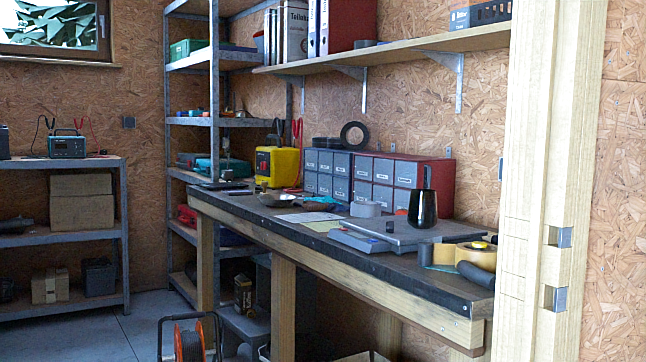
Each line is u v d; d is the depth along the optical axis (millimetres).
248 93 3464
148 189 3605
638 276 968
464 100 1813
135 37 3452
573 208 832
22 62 3152
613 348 955
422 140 2008
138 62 3478
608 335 943
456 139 1854
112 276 3231
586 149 831
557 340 851
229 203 2127
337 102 2521
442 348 1964
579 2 783
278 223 1735
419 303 1145
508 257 917
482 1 1651
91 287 3179
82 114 3350
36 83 3205
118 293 3269
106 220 3177
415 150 2046
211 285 2688
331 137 2372
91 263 3266
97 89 3376
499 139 1689
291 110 2939
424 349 2053
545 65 823
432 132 1958
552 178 835
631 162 916
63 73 3271
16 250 3257
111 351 2736
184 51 3218
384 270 1240
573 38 793
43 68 3214
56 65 3247
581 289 867
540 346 869
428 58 1959
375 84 2251
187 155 3404
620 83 874
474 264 1175
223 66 3436
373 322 2344
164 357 2276
